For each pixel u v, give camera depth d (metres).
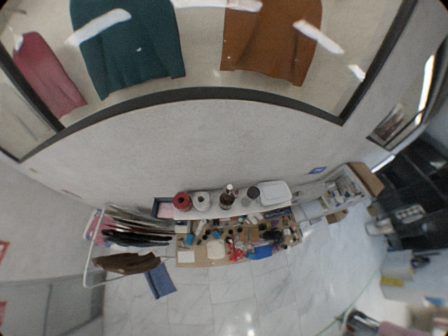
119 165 0.343
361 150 0.466
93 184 0.431
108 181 0.430
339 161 0.571
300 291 0.838
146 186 0.528
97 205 0.880
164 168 0.413
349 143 0.385
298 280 0.989
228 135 0.318
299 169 0.574
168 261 1.231
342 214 1.506
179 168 0.428
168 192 0.623
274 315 0.624
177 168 0.426
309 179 0.773
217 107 0.235
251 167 0.487
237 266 1.278
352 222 1.552
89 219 0.841
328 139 0.355
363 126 0.264
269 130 0.312
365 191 0.397
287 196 0.526
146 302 0.649
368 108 0.177
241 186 0.660
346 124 0.271
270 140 0.351
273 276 1.116
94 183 0.423
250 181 0.615
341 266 0.928
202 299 0.863
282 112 0.254
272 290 0.945
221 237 1.049
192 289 0.965
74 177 0.324
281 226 1.131
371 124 0.242
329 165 0.600
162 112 0.218
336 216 1.497
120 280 0.760
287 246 0.874
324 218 1.771
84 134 0.174
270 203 0.497
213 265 0.827
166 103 0.208
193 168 0.440
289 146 0.385
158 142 0.296
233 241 1.018
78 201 0.733
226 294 0.944
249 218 1.215
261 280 1.090
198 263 0.829
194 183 0.554
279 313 0.634
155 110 0.208
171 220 0.774
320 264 1.097
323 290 0.726
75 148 0.193
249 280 1.104
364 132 0.299
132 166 0.366
